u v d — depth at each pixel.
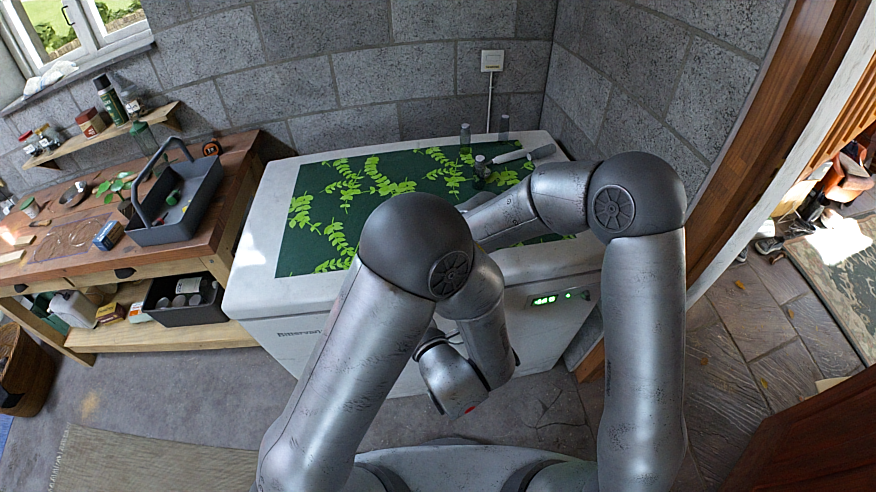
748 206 0.551
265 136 1.219
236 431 1.204
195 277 1.408
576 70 1.003
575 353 1.309
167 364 1.390
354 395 0.257
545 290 0.829
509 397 1.331
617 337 0.276
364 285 0.249
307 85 1.107
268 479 0.262
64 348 1.154
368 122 1.267
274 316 0.743
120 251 0.759
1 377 0.874
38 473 0.868
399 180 0.963
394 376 0.274
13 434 0.955
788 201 1.916
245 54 0.968
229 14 0.855
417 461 0.508
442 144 1.092
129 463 1.022
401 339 0.256
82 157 1.038
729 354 1.356
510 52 1.133
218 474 1.063
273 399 1.318
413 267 0.237
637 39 0.683
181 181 0.965
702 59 0.511
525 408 1.294
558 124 1.214
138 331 1.250
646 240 0.244
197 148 1.123
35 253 0.758
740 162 0.503
